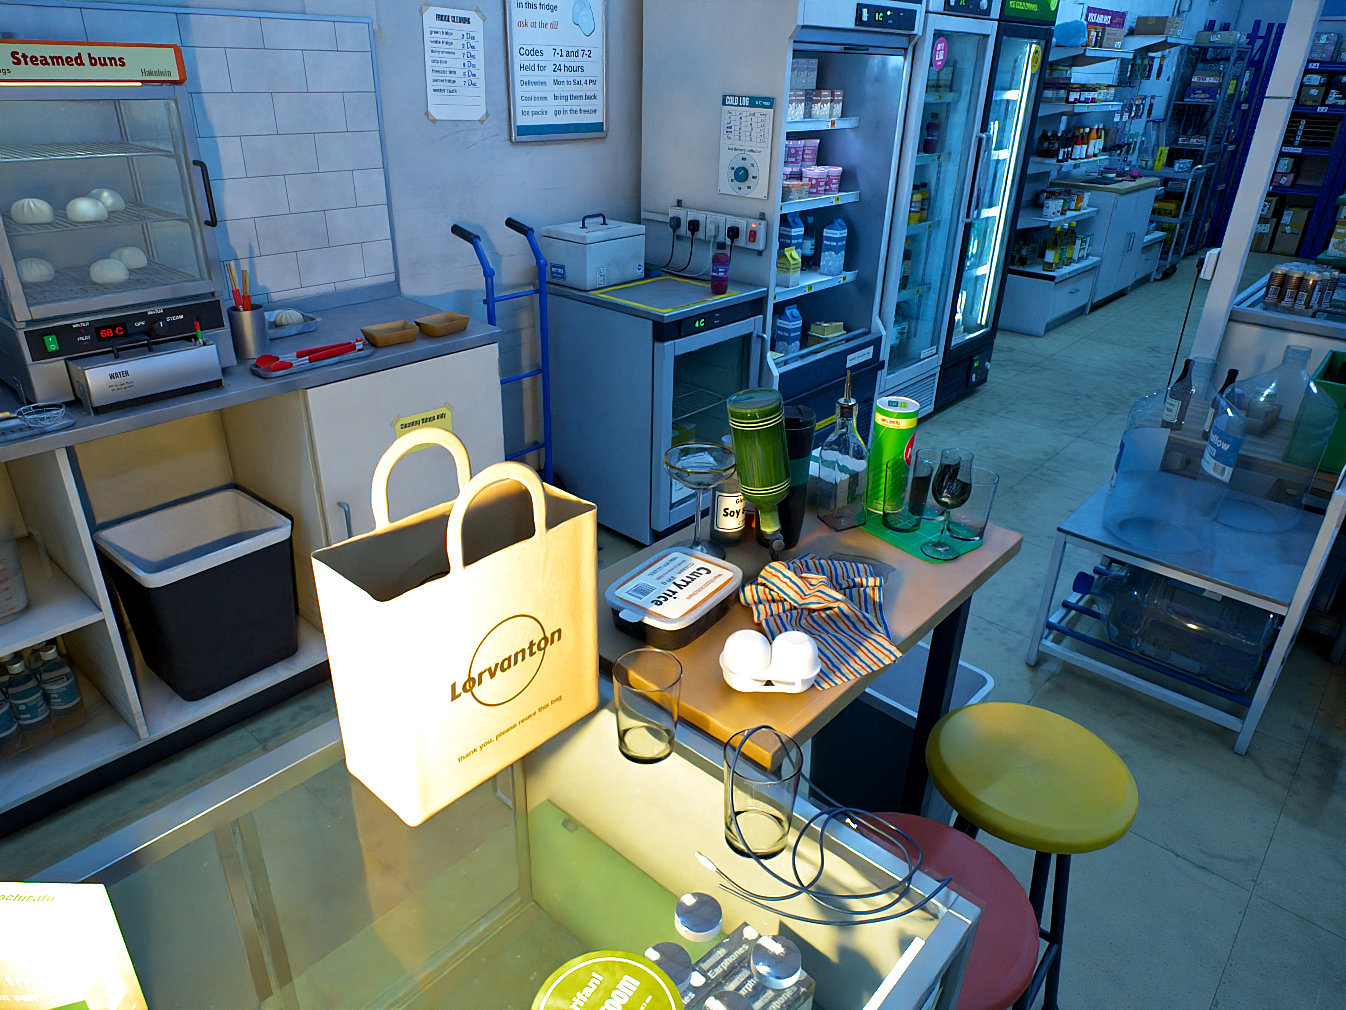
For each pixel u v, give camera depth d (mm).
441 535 908
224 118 2232
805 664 1008
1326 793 2174
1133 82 6941
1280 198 8652
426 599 766
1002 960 1048
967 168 3864
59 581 2001
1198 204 8608
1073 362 5329
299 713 2331
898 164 3501
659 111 3161
